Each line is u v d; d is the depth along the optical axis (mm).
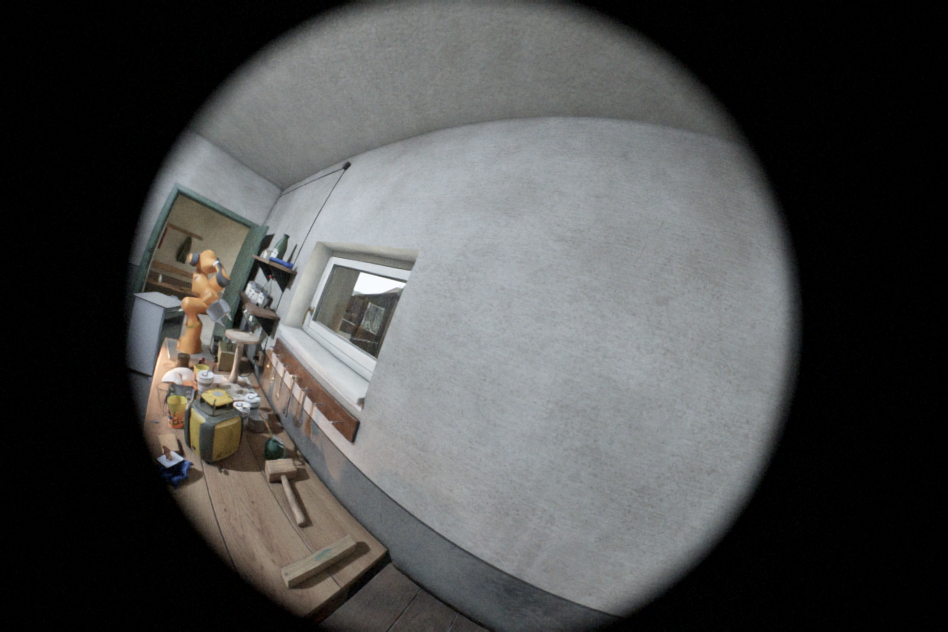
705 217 378
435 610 342
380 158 1086
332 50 501
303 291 1142
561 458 423
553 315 511
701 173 392
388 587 379
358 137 1096
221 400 507
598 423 411
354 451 655
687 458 301
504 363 532
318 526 481
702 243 377
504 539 410
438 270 681
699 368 338
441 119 859
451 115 821
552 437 444
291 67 562
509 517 424
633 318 430
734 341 306
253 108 815
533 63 474
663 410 356
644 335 411
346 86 706
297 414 754
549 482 417
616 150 525
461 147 809
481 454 497
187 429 403
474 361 565
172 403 448
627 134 518
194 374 677
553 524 381
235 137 1120
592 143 566
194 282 698
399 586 394
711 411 302
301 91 724
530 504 417
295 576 269
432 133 942
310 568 310
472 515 459
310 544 403
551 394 470
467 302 613
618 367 422
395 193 898
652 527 286
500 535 417
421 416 587
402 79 656
